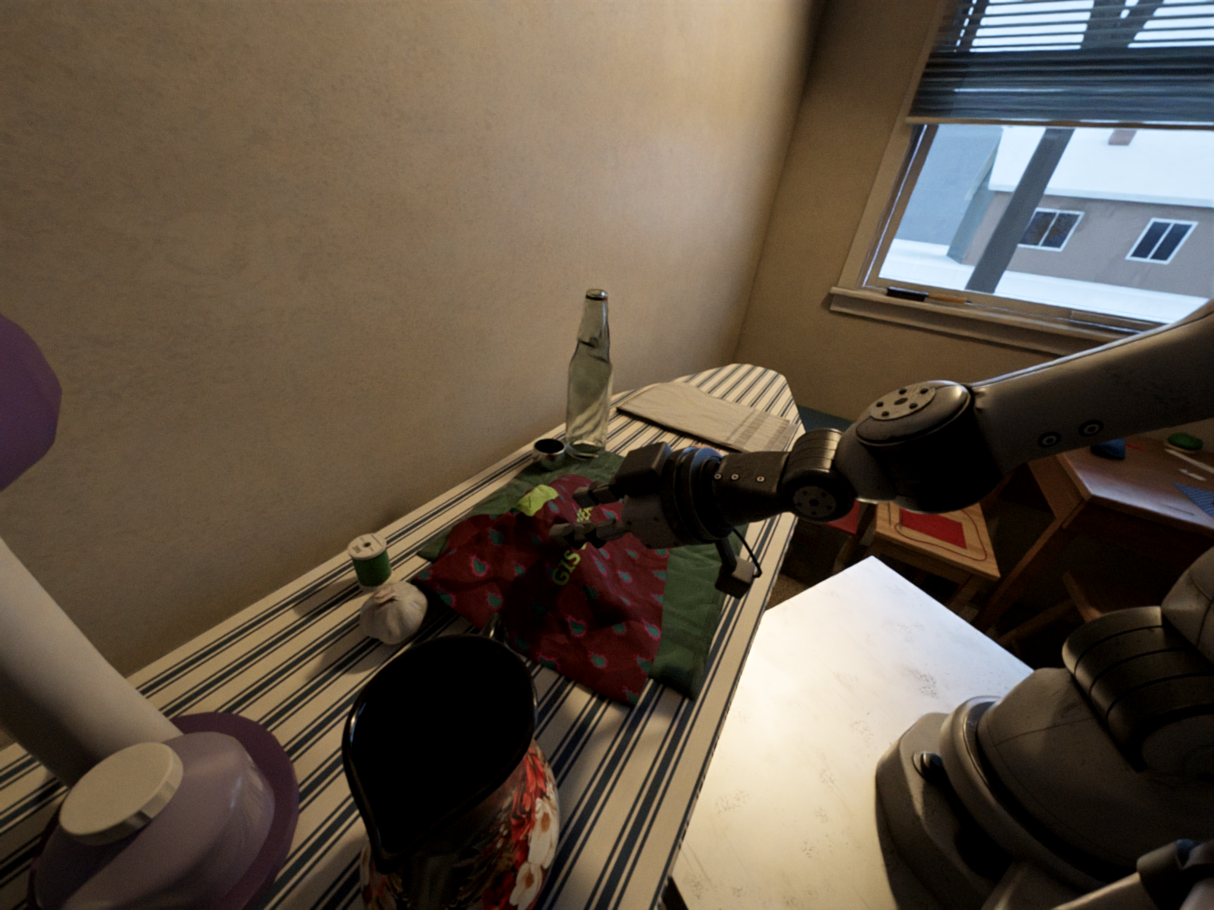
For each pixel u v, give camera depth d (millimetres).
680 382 860
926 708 433
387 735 177
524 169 528
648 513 287
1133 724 222
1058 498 1089
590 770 284
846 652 480
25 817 238
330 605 371
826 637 494
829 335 1624
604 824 261
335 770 271
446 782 257
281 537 429
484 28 425
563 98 542
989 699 340
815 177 1449
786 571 1697
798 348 1699
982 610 1241
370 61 354
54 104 236
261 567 422
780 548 491
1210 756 205
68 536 299
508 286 574
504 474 562
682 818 267
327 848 240
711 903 297
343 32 332
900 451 194
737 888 305
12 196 235
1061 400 172
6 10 215
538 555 381
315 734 287
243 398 360
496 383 620
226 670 316
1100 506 972
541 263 613
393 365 468
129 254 278
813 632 499
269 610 361
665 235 909
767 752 383
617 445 656
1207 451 1245
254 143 311
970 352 1429
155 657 371
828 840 333
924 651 491
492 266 538
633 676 338
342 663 329
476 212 491
